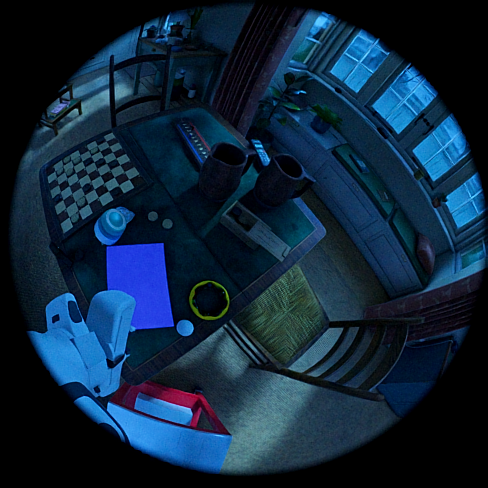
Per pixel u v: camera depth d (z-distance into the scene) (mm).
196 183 711
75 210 509
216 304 576
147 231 588
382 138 1498
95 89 1654
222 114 1589
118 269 506
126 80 1872
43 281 884
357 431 1112
